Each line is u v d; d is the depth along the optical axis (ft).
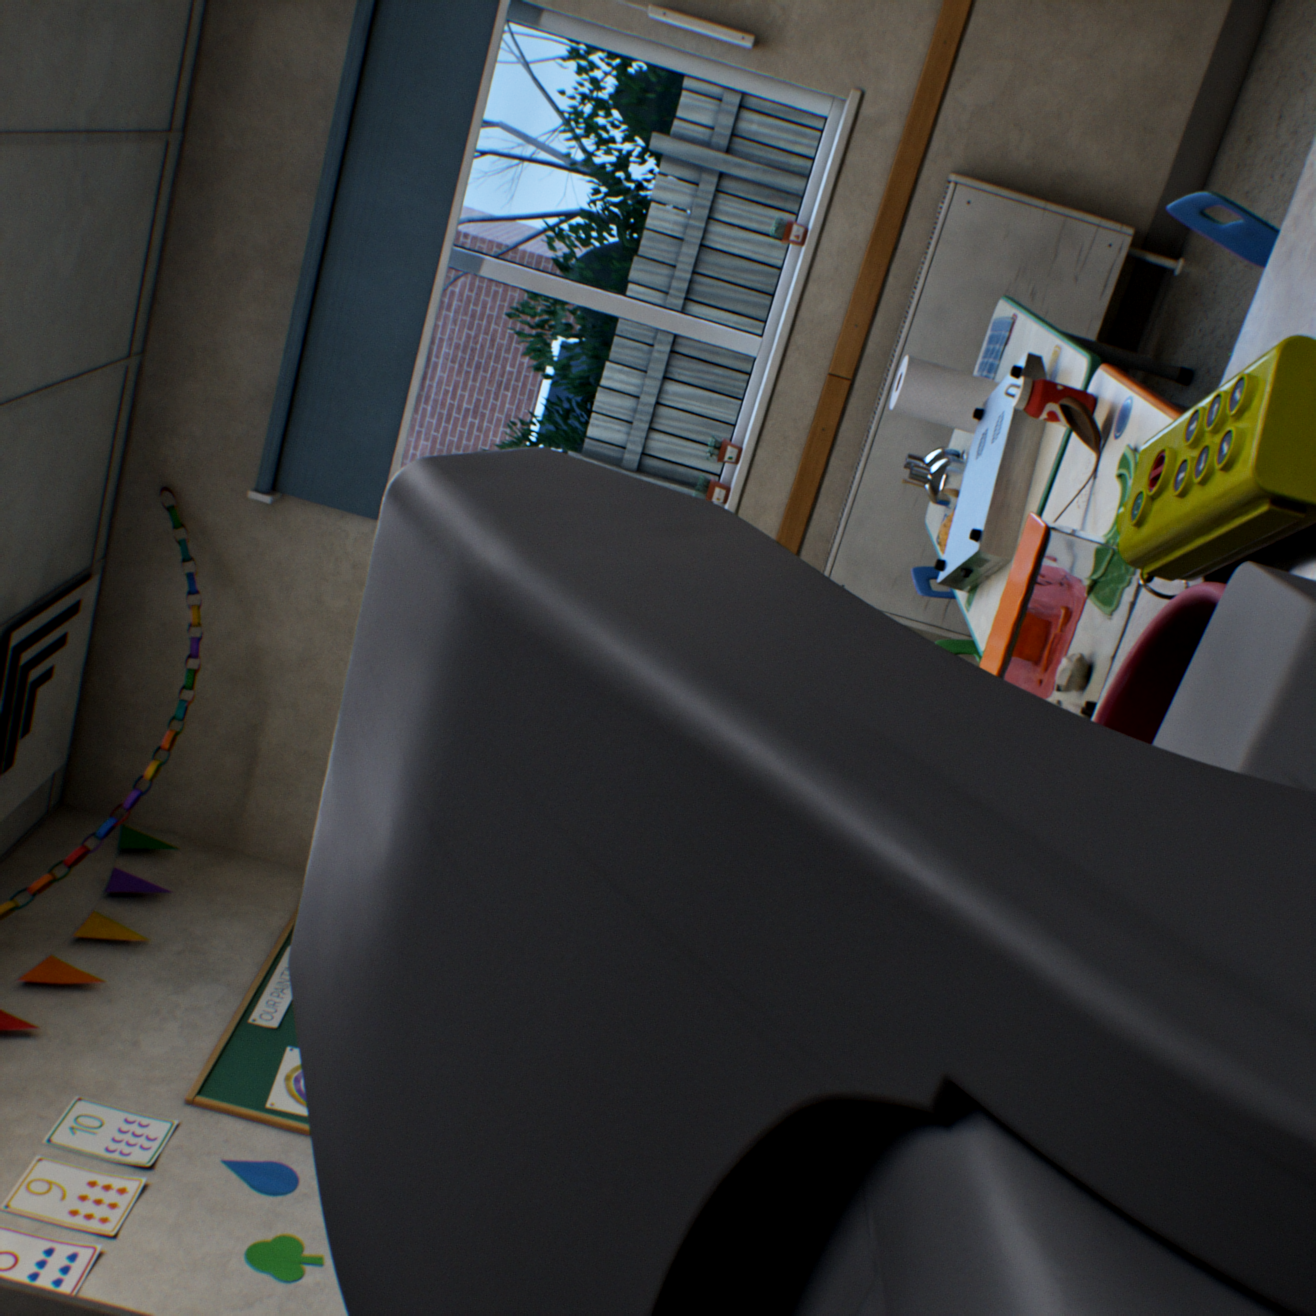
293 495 15.636
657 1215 0.368
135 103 13.531
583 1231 0.387
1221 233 8.832
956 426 12.219
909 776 0.329
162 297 15.327
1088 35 14.405
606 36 14.851
